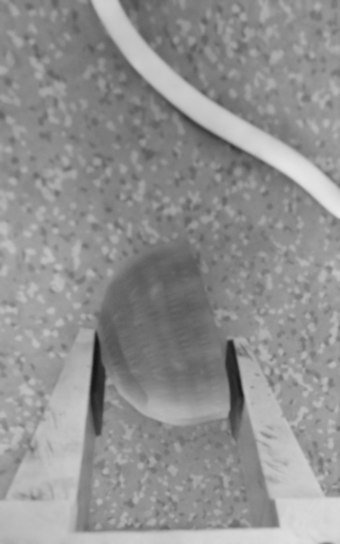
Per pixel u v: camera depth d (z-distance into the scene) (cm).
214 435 19.6
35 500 11.2
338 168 19.7
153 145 18.6
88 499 13.7
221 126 18.4
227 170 19.1
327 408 20.3
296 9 19.1
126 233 18.7
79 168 18.3
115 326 14.4
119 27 17.2
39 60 18.0
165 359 14.1
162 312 13.8
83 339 15.8
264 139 18.5
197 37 18.7
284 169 19.0
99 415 14.9
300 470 12.9
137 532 9.3
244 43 18.9
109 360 15.1
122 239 18.7
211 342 14.0
